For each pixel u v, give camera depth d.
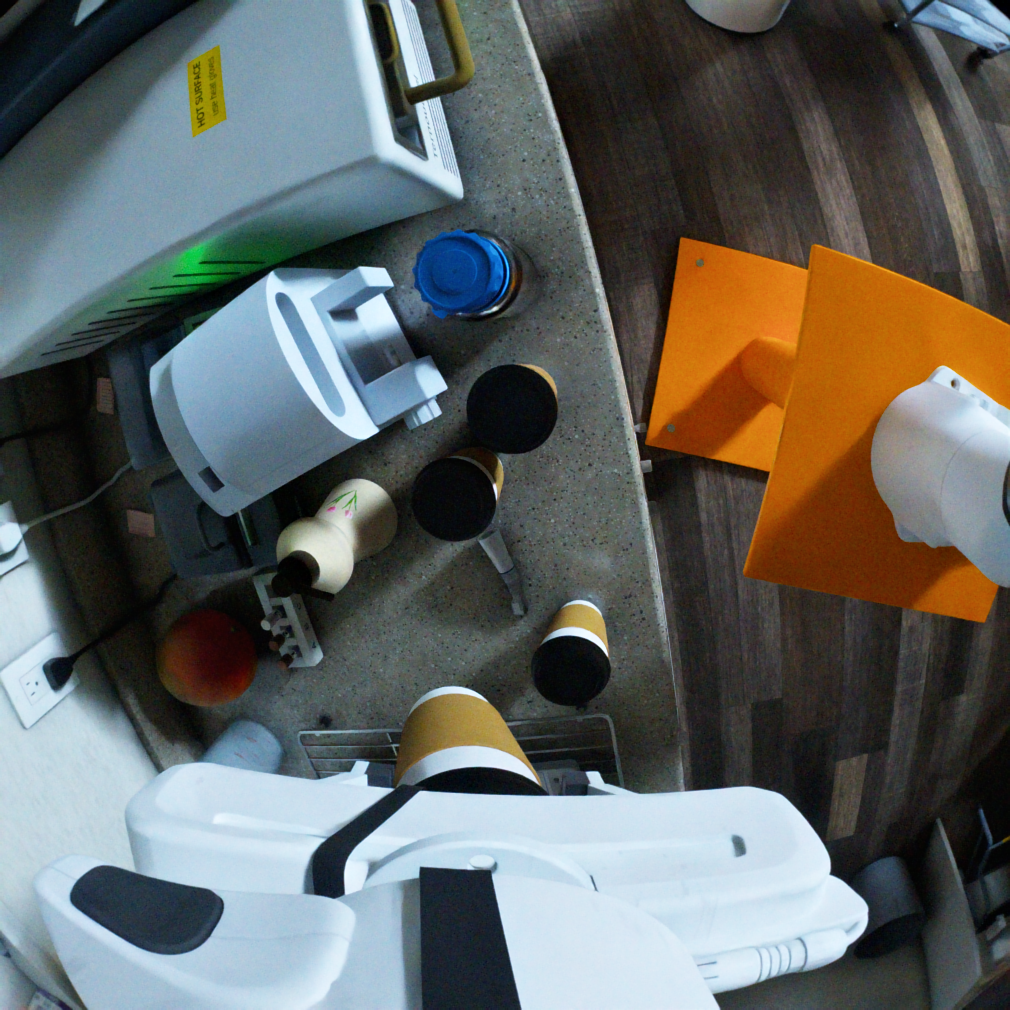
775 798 0.181
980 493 0.363
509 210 0.517
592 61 1.184
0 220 0.381
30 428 0.580
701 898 0.125
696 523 1.506
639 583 0.605
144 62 0.318
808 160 1.171
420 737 0.259
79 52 0.277
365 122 0.323
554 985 0.063
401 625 0.666
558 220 0.513
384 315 0.532
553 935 0.076
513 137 0.493
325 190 0.351
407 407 0.427
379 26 0.336
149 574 0.716
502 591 0.633
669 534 1.526
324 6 0.294
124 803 0.637
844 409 0.557
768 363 1.094
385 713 0.709
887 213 1.167
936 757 1.588
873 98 1.058
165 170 0.349
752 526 1.482
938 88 0.977
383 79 0.323
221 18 0.302
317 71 0.313
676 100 1.186
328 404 0.410
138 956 0.063
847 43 1.010
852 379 0.546
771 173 1.204
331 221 0.444
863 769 1.643
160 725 0.724
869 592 0.609
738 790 0.191
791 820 0.162
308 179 0.340
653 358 1.403
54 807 0.519
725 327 1.337
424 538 0.629
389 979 0.064
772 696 1.615
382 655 0.683
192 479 0.424
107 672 0.671
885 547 0.591
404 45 0.385
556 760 0.689
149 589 0.724
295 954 0.069
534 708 0.671
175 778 0.162
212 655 0.626
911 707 1.551
